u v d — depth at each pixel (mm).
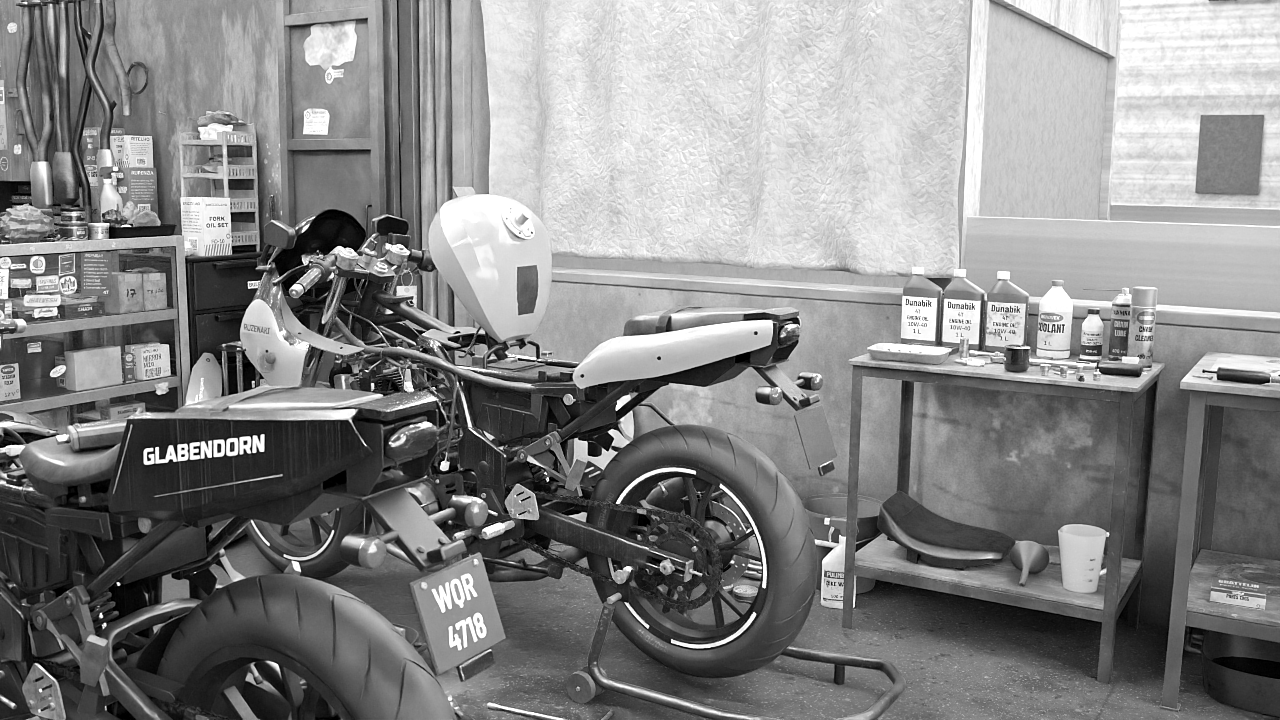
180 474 1649
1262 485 3150
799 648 3002
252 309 3329
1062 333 3238
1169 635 2781
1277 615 2701
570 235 4271
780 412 3880
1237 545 3201
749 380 3925
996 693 2895
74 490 1844
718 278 4033
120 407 4543
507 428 3016
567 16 4156
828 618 3385
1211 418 3147
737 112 3908
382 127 4397
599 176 4144
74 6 4975
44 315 4084
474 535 3094
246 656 1727
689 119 3954
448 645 1551
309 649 1646
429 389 3339
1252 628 2687
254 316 3303
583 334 4251
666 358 2711
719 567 2742
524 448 2955
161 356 4561
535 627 3297
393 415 1552
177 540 1900
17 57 5315
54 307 4183
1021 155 12422
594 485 3196
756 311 2703
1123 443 2860
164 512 1676
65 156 5125
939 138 3490
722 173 3949
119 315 4347
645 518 3080
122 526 1813
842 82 3627
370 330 3420
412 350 3120
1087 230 10004
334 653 1636
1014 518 3518
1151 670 3031
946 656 3120
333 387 3335
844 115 3632
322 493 1593
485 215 2986
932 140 3506
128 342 4864
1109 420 3339
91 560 1809
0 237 4134
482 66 4405
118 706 2193
